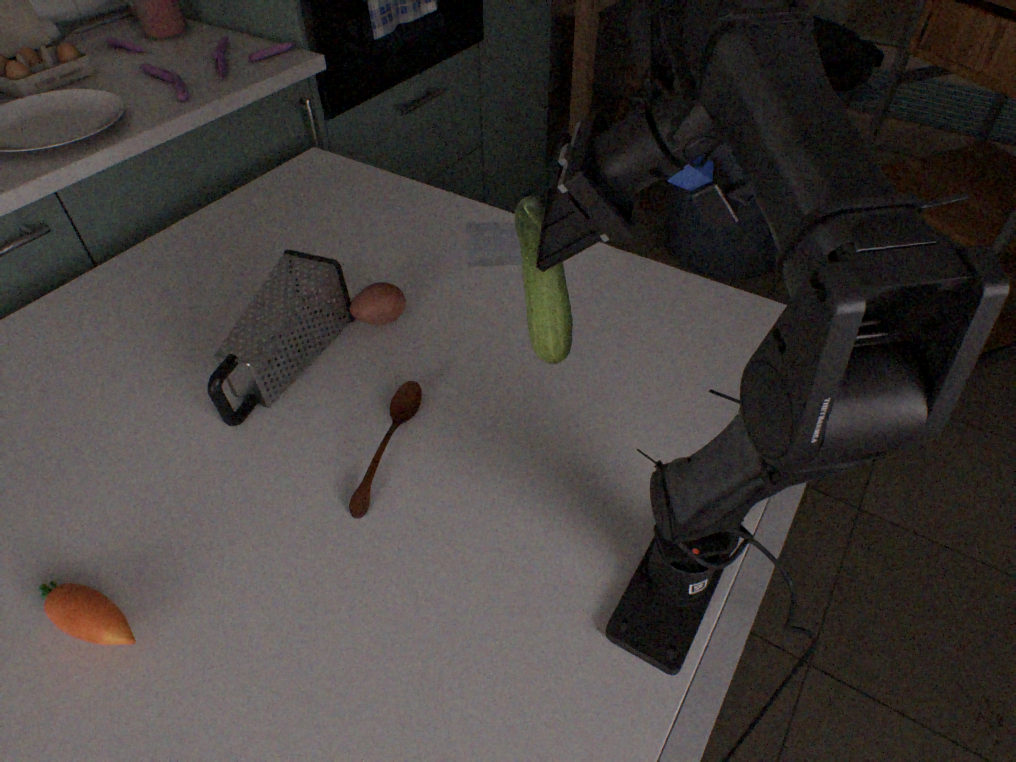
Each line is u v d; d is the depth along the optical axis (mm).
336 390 864
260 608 653
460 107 1879
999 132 3098
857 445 342
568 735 572
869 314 348
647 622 632
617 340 932
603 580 674
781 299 2223
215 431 814
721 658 621
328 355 911
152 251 1087
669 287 1018
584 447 796
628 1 3111
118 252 1188
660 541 620
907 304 339
